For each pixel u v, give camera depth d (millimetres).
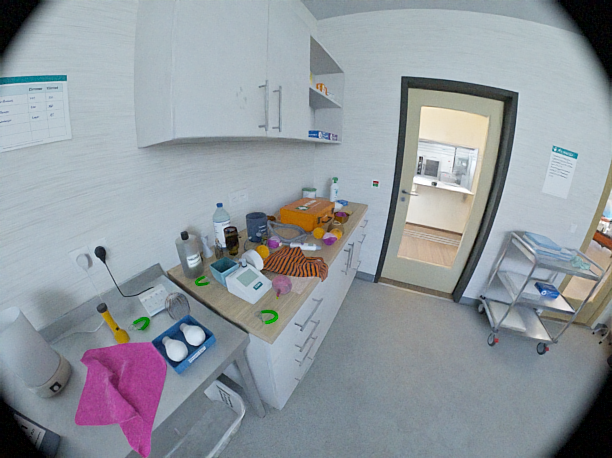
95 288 480
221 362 434
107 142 464
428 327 1457
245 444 703
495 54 825
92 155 430
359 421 833
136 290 642
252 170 1198
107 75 382
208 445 660
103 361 342
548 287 918
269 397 809
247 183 1185
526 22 554
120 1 287
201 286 717
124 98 464
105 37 316
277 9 563
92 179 449
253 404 741
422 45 1094
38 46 166
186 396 330
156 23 330
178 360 393
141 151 586
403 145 1605
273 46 626
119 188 544
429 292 1891
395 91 1370
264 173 1312
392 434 728
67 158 359
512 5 502
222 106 527
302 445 719
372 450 662
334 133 1702
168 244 781
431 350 1235
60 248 379
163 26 323
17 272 253
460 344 1225
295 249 953
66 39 222
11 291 232
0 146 174
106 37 319
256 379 762
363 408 907
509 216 1209
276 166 1417
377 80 1401
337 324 1589
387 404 909
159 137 469
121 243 583
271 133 777
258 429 793
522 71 760
